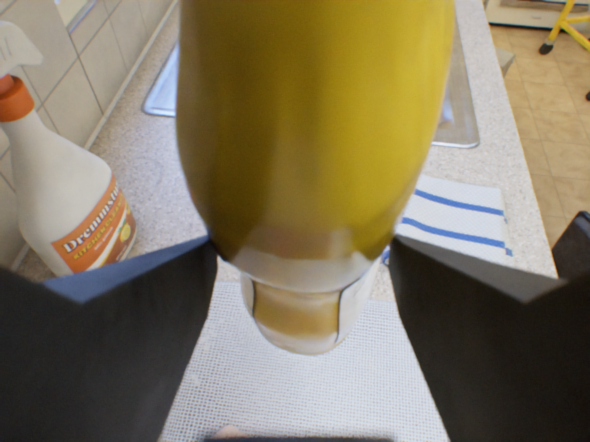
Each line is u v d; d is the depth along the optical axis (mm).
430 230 517
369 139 58
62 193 373
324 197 62
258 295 133
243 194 65
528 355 55
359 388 410
